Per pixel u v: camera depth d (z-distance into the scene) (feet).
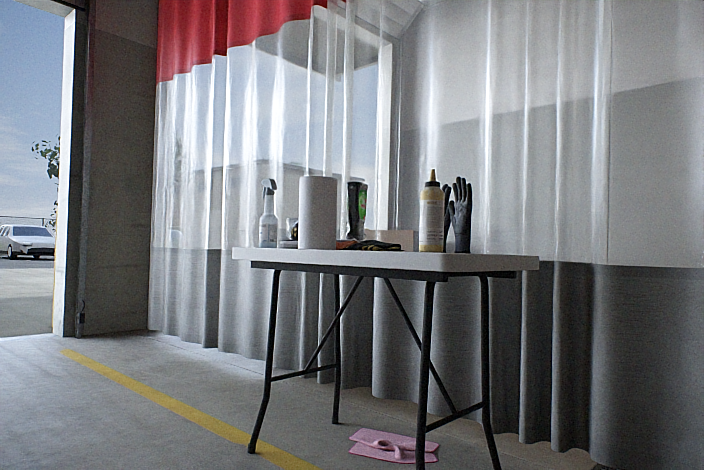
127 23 13.490
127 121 13.506
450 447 6.035
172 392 7.973
